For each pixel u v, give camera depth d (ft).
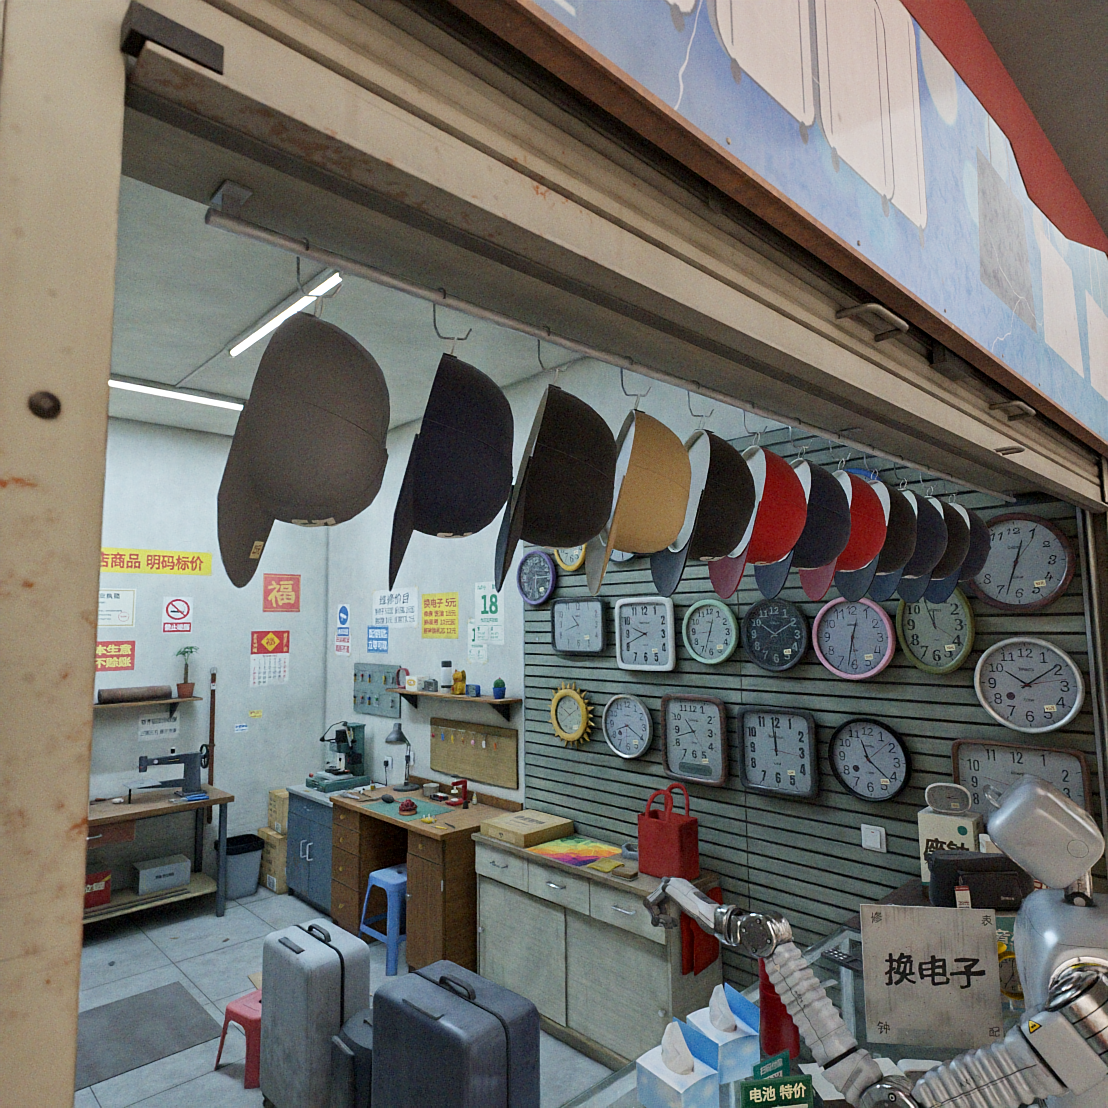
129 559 16.482
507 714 13.964
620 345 3.527
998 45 2.076
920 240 3.549
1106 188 2.798
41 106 1.230
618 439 3.673
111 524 16.294
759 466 4.112
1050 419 5.947
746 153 2.452
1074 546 7.529
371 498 2.390
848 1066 3.631
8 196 1.188
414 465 2.446
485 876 12.196
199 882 16.050
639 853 10.349
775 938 4.012
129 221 8.567
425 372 13.842
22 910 1.125
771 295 2.987
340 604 19.099
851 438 5.131
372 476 2.285
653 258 2.453
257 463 2.111
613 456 2.972
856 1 3.234
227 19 1.508
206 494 17.741
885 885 8.696
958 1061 3.409
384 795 14.470
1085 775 7.205
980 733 8.044
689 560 10.984
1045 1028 3.228
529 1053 6.971
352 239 2.526
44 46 1.241
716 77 2.358
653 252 2.456
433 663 15.936
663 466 3.206
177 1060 10.473
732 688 10.354
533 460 2.797
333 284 9.753
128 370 13.540
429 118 1.861
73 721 1.191
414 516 2.572
